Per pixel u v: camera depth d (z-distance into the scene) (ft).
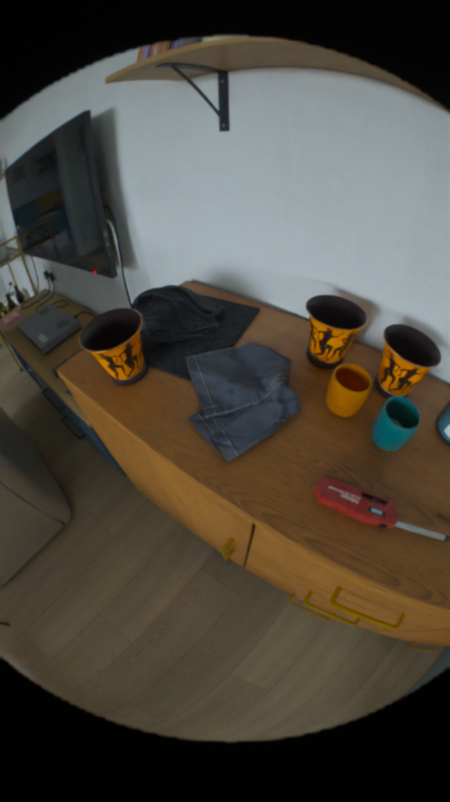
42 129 1.898
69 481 3.914
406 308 1.503
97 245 2.378
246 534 1.376
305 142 1.160
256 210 1.673
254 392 1.430
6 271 6.684
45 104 1.449
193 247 2.208
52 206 2.375
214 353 1.720
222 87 1.040
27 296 6.455
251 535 1.406
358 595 1.107
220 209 1.815
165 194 1.964
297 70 0.744
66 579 2.880
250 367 1.617
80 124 1.360
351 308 1.552
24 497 2.606
